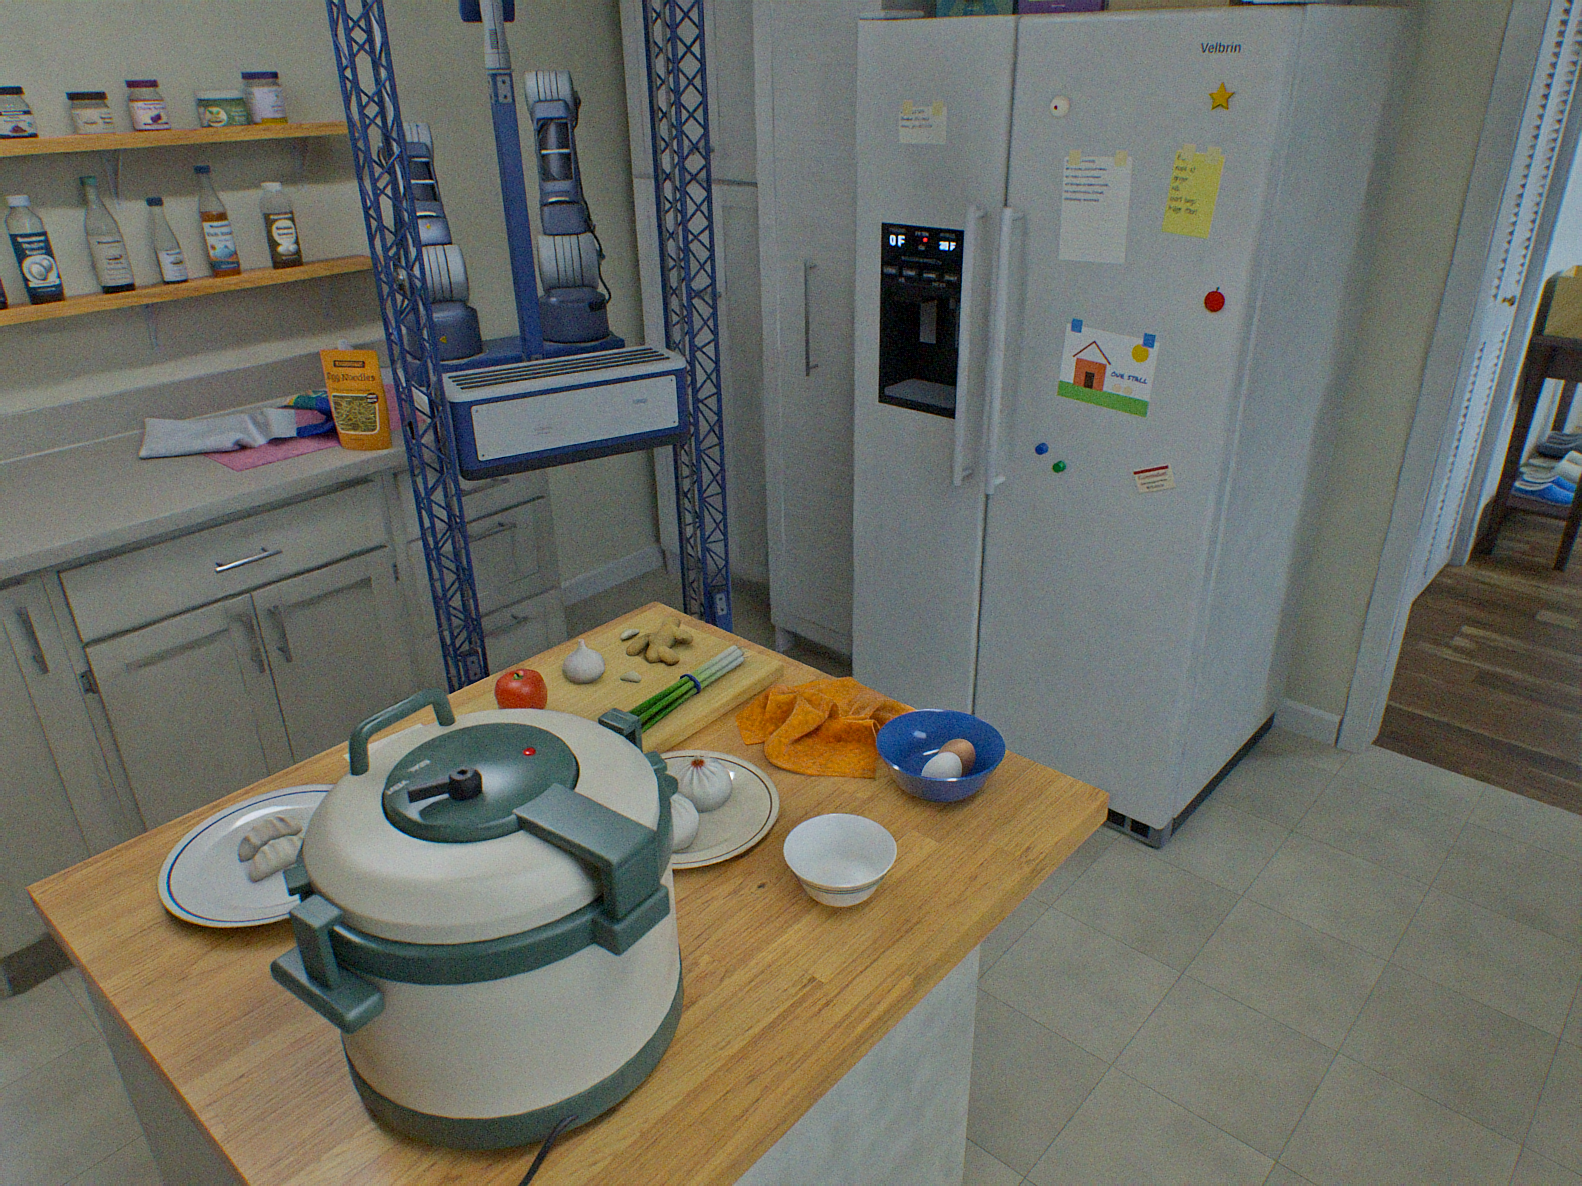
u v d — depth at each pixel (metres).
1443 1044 2.102
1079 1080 2.043
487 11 1.893
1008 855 1.212
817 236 2.832
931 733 1.362
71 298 2.463
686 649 1.597
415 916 0.787
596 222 3.498
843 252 2.794
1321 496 2.732
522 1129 0.871
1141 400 2.201
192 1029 1.013
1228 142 1.931
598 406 2.016
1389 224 2.501
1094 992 2.233
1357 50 2.064
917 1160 1.585
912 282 2.467
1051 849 1.222
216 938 1.118
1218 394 2.095
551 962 0.812
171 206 2.595
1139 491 2.265
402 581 2.663
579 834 0.816
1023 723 2.691
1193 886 2.509
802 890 1.167
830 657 3.476
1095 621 2.452
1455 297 2.450
